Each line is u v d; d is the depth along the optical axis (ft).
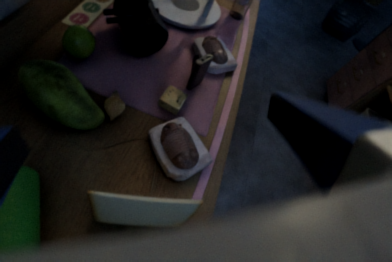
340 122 0.203
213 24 1.779
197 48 1.504
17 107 1.022
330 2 10.896
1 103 1.005
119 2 1.205
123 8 1.188
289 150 5.242
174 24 1.611
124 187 1.009
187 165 1.052
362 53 5.327
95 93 1.186
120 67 1.313
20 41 1.112
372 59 4.914
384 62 4.531
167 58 1.453
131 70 1.326
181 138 1.079
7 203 0.673
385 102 4.764
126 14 1.173
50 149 0.983
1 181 0.198
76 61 1.244
